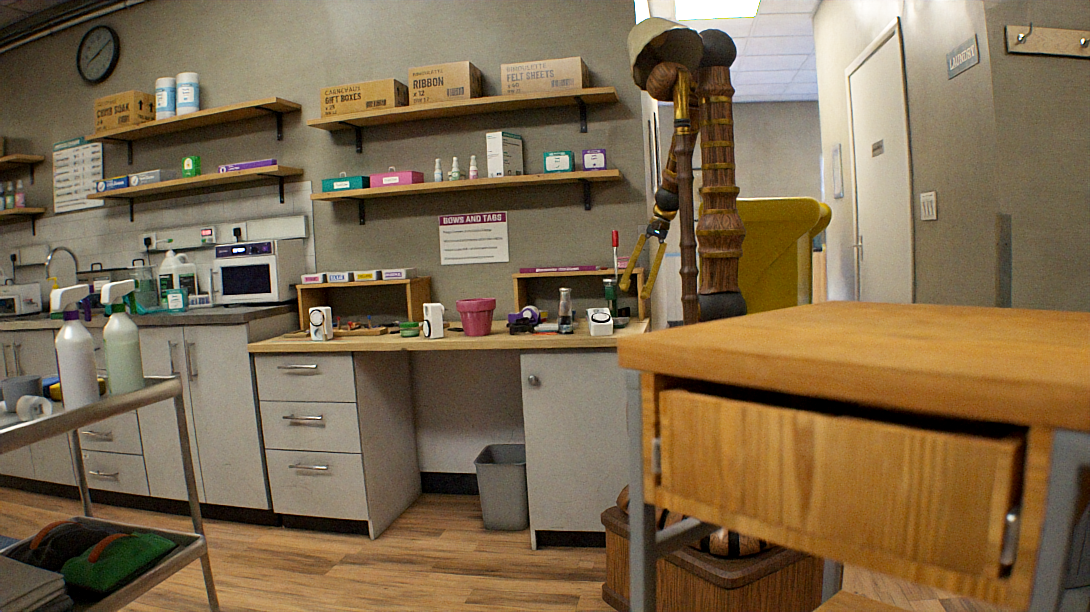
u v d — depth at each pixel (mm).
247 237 3096
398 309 3046
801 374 607
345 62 2963
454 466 3055
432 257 2989
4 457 2947
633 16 2715
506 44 2824
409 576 2278
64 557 1174
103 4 3151
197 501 1337
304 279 2862
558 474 2398
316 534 2642
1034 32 1879
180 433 1314
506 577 2258
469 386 2998
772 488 639
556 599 2092
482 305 2431
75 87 3273
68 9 3197
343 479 2559
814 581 1762
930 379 510
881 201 3395
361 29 2932
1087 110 1888
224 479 2659
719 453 687
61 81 3290
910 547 528
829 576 1118
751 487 658
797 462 614
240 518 2748
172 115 3021
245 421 2604
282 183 3075
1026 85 1925
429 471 3081
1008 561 459
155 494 2747
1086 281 1956
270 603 2064
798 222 3709
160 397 1217
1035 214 1970
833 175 4451
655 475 767
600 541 2461
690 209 1693
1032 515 446
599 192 2827
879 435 547
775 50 5649
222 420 2626
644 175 2786
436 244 2979
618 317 2544
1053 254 1972
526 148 2861
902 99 2860
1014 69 1927
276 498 2630
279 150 3070
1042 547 440
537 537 2498
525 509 2650
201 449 2664
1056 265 1973
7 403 1107
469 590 2171
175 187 3054
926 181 2685
